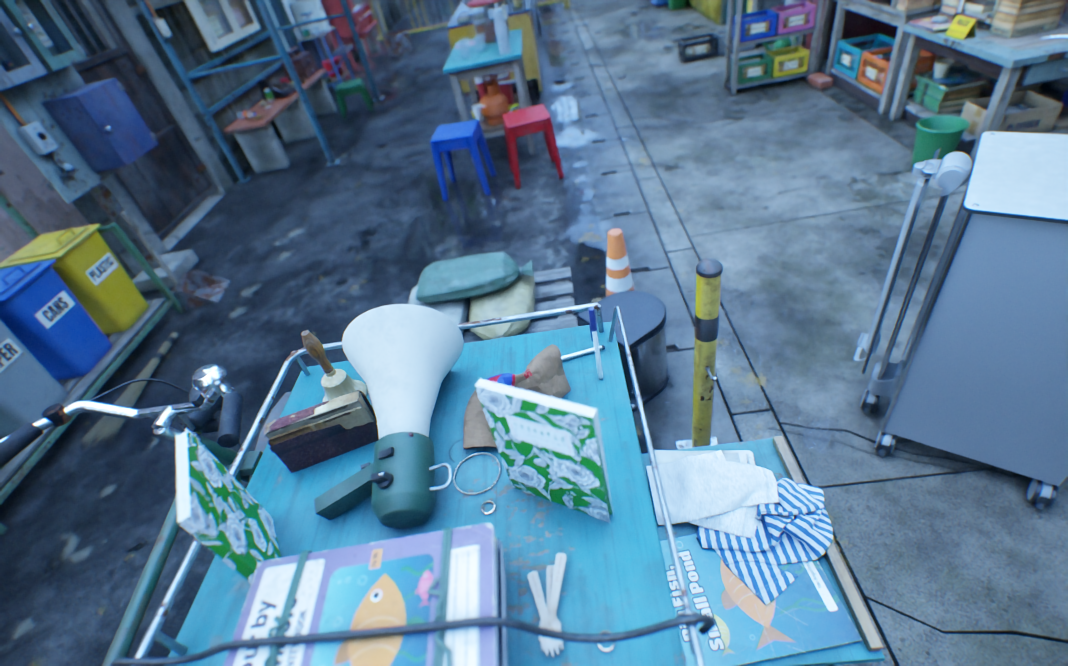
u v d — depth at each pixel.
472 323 0.935
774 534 0.919
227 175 4.814
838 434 1.756
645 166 3.598
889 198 2.766
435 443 0.823
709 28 6.099
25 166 3.023
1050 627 1.257
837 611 0.843
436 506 0.734
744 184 3.159
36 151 2.753
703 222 2.917
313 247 3.574
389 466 0.691
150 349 2.954
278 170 4.985
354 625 0.526
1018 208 1.095
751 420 1.861
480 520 0.705
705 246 2.736
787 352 2.074
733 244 2.704
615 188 3.427
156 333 3.077
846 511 1.556
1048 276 1.132
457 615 0.515
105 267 2.796
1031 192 1.128
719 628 0.855
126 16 3.918
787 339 2.128
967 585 1.355
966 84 3.019
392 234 3.506
